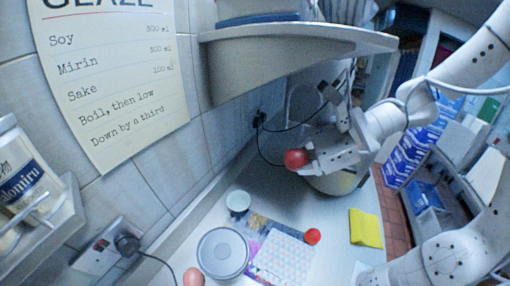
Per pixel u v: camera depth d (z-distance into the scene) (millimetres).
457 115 983
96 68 116
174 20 191
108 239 159
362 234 342
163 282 249
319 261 314
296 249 349
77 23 71
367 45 144
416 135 1040
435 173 1390
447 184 1189
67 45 72
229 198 464
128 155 197
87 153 131
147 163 240
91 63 108
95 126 137
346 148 230
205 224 426
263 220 443
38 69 52
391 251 770
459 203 846
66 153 104
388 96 2183
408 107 186
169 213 319
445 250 71
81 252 110
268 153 766
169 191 309
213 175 479
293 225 426
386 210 1142
